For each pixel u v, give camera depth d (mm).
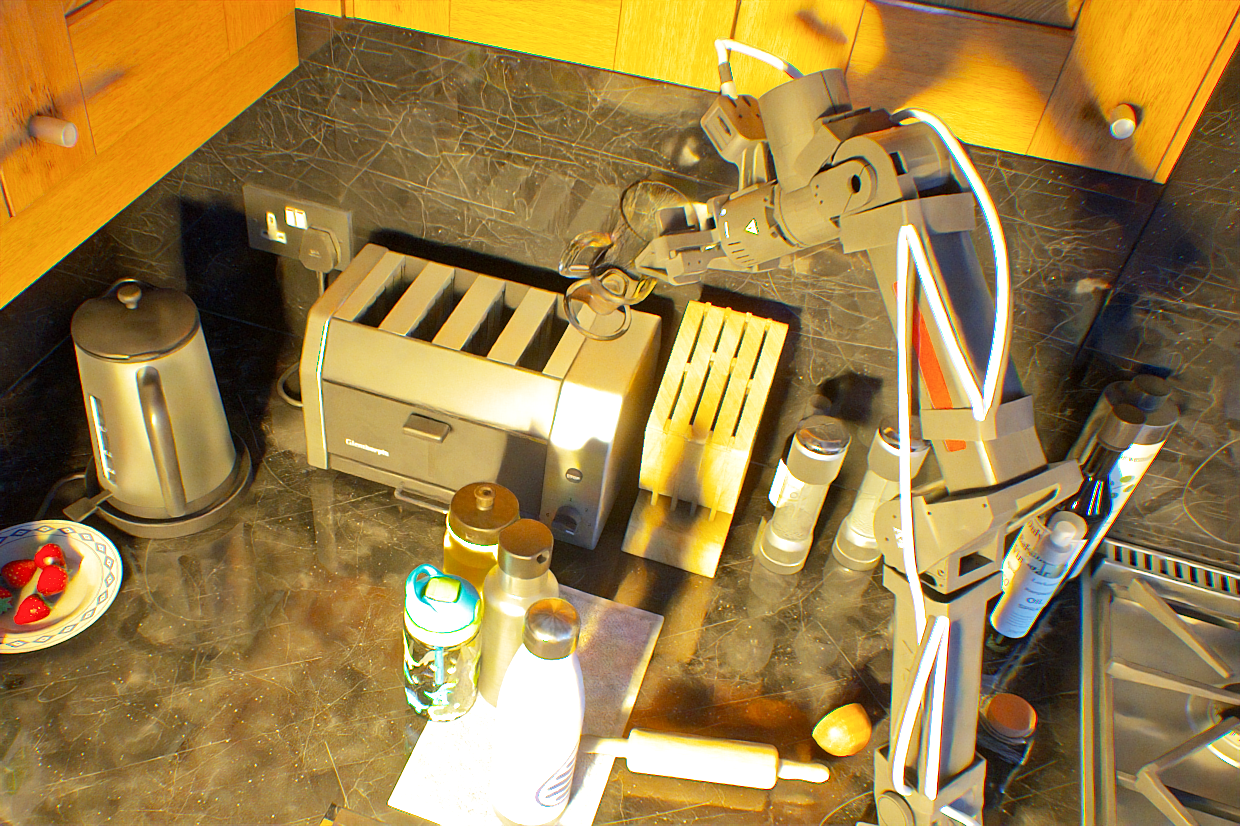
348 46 1204
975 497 726
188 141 1078
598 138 1172
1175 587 1233
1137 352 1118
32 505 1274
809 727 1110
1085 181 1028
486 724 1090
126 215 1488
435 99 1209
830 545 1291
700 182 1164
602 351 1175
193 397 1171
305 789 1034
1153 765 1056
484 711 1100
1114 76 962
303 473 1333
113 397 1137
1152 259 1053
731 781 1040
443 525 1284
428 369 1181
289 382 1453
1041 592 1110
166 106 1028
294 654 1143
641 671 1144
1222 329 1073
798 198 810
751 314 1188
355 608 1190
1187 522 1226
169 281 1542
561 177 1218
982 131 1031
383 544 1258
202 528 1255
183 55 1024
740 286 1229
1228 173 981
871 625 1208
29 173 876
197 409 1184
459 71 1177
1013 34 968
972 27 976
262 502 1296
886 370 1234
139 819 1005
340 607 1190
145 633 1153
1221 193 993
